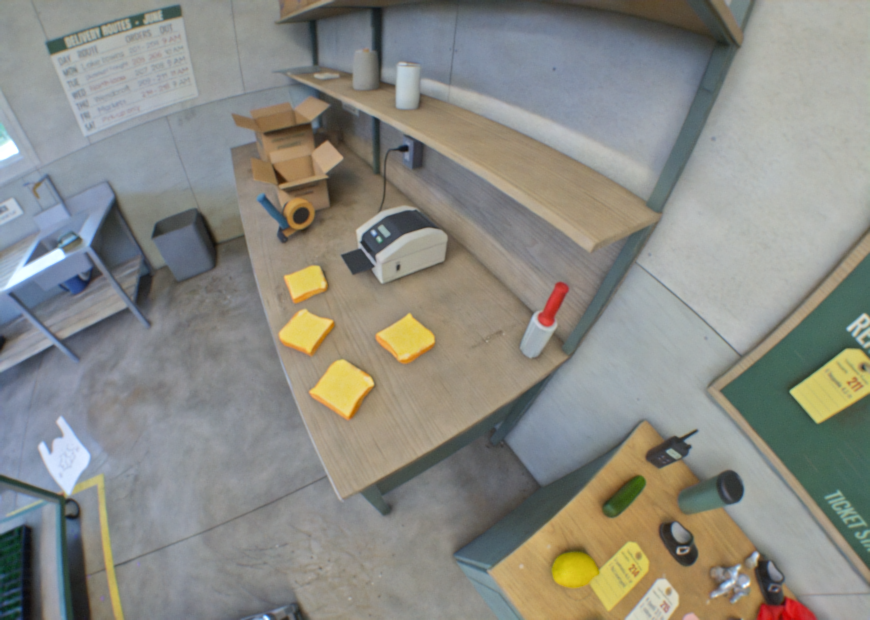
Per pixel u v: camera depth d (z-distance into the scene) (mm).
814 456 326
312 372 777
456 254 1154
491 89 761
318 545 1114
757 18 223
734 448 510
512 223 918
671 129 441
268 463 1329
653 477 620
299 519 1178
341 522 1199
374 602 978
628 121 505
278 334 845
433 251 1039
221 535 1050
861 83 154
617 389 799
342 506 1250
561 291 690
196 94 1530
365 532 1183
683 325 571
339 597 973
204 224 2216
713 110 359
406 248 957
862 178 199
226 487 1207
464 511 1287
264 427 1450
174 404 1433
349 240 1162
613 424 851
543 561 501
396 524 1223
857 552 229
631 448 674
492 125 755
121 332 1684
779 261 356
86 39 832
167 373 1552
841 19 137
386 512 1184
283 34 1592
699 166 427
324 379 747
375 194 1420
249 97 1784
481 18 656
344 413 693
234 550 1020
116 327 1703
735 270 436
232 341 1778
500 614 764
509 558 506
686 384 600
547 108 650
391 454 659
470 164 557
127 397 1388
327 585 1000
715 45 278
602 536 532
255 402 1535
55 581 539
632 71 445
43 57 721
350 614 929
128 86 1189
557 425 1106
